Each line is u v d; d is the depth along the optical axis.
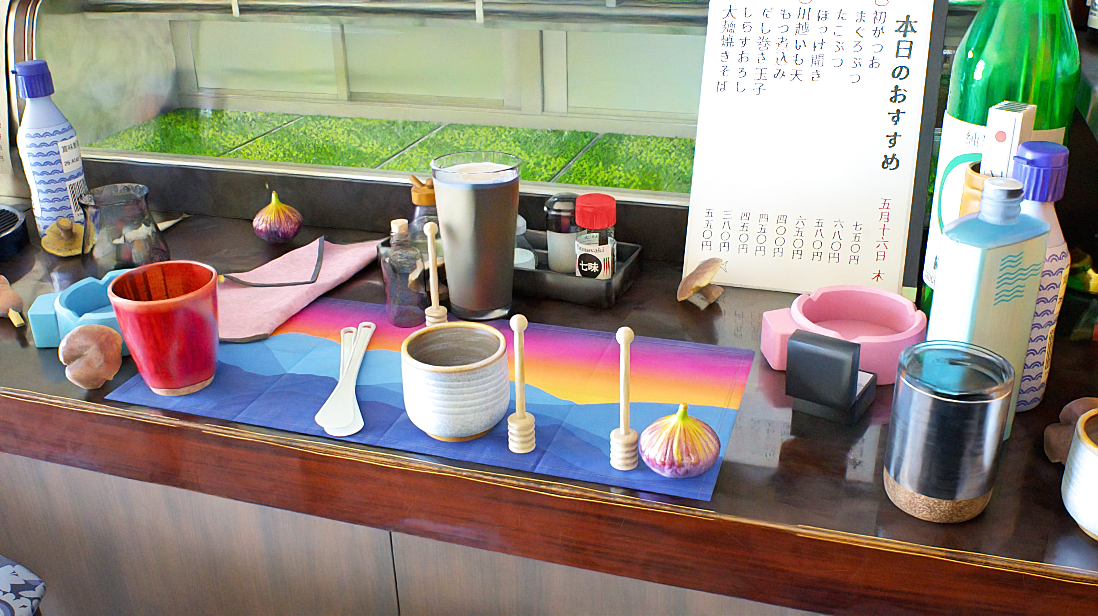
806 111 1.011
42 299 0.965
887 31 0.985
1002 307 0.699
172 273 0.885
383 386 0.868
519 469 0.750
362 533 1.110
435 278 0.929
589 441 0.782
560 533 0.744
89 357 0.875
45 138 1.151
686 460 0.704
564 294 1.012
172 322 0.817
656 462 0.711
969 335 0.697
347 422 0.804
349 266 1.083
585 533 0.737
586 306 1.007
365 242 1.165
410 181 1.169
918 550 0.657
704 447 0.710
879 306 0.926
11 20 1.309
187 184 1.271
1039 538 0.661
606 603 1.041
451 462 0.762
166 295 0.889
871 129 0.994
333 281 1.050
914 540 0.664
